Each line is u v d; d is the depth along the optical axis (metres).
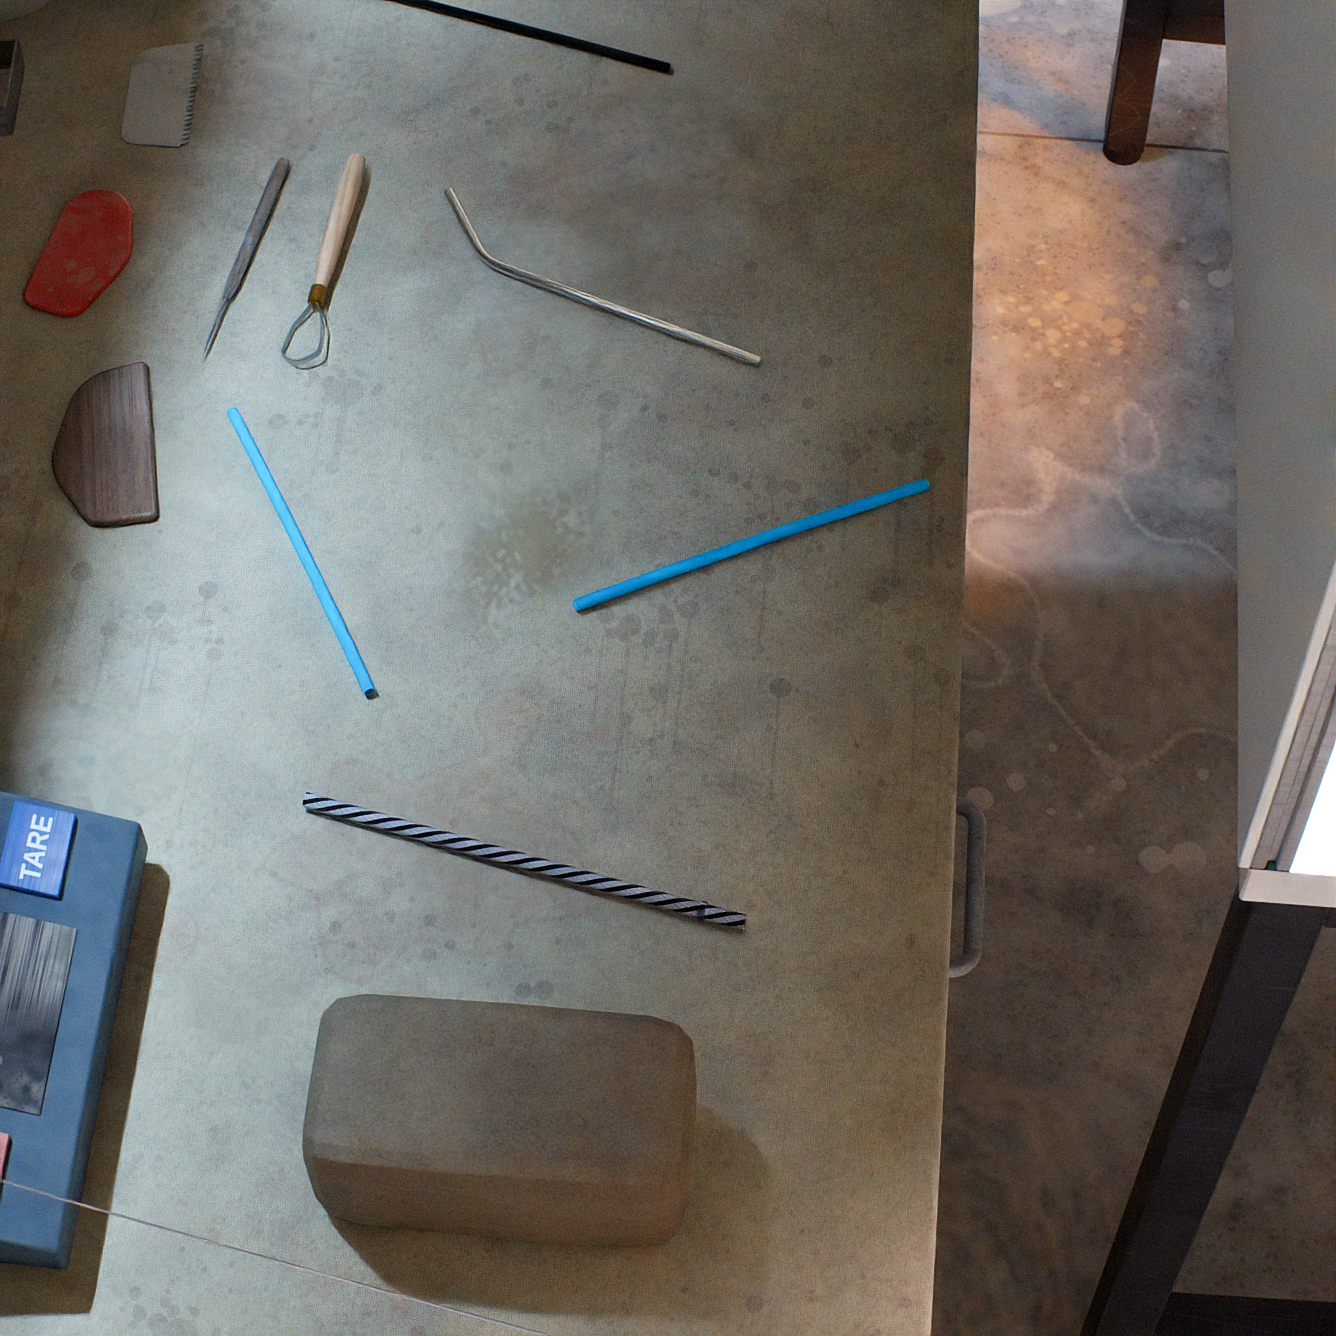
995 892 2.372
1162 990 2.320
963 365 1.590
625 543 1.527
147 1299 1.299
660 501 1.542
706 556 1.513
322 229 1.651
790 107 1.699
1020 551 2.558
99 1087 1.341
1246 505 1.425
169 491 1.550
